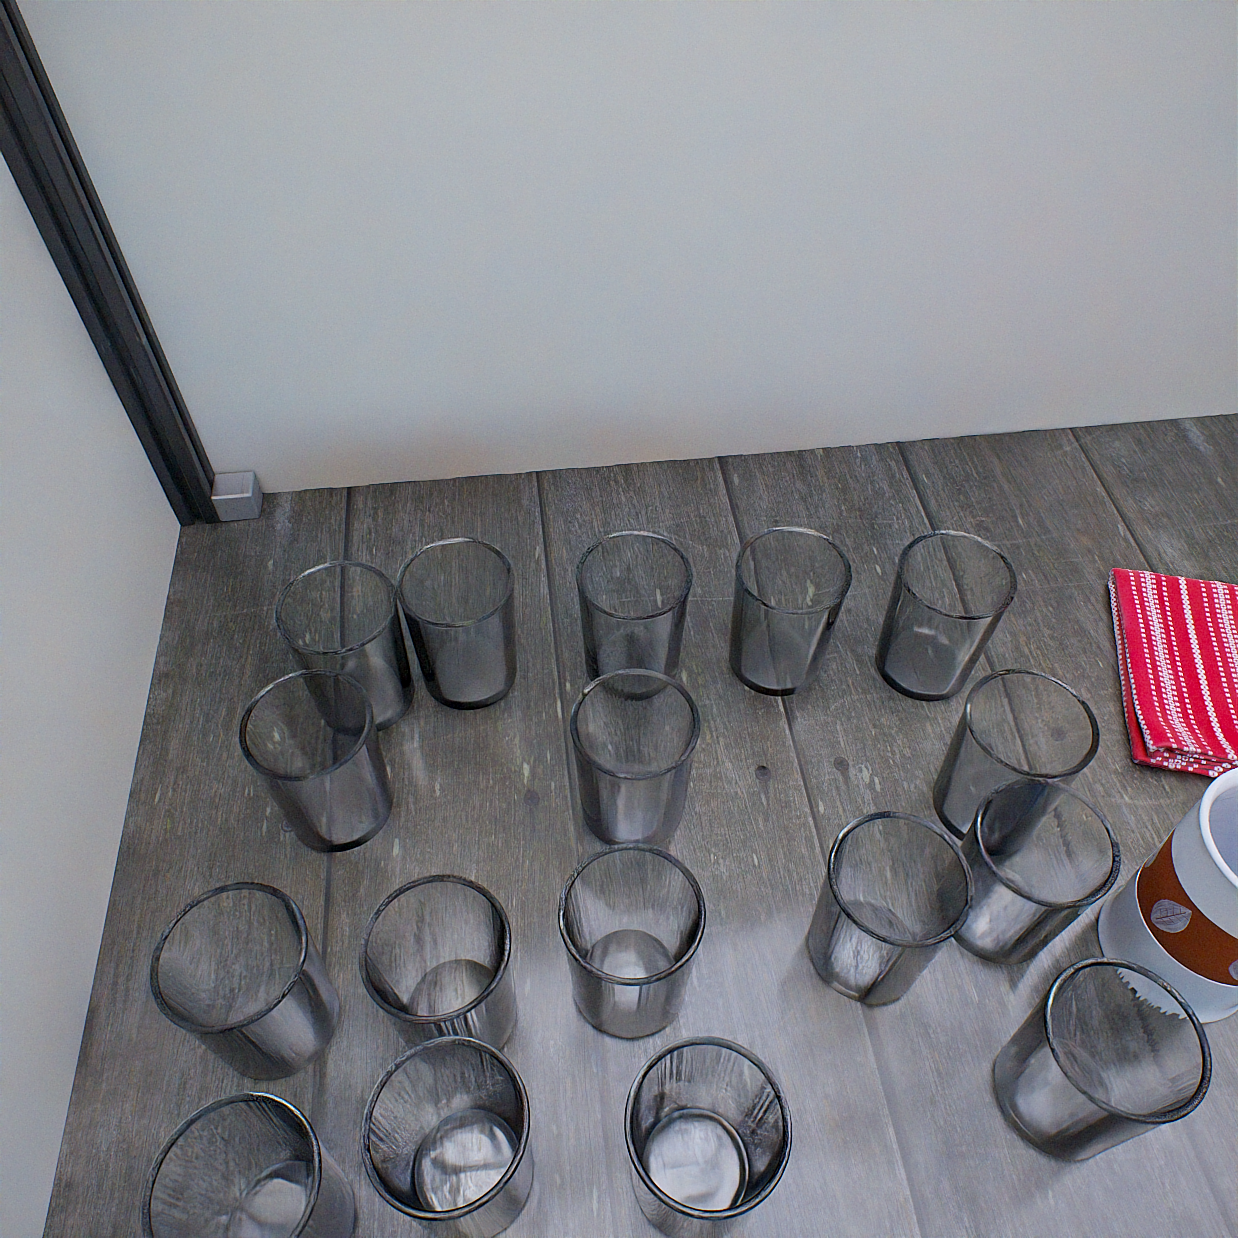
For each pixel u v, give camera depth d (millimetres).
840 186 685
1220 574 788
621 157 651
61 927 560
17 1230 493
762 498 833
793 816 659
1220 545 806
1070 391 855
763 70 620
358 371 751
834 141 661
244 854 640
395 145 628
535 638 744
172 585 771
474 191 656
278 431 784
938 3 604
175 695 711
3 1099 490
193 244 661
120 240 653
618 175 660
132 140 607
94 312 656
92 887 600
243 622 751
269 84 592
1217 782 519
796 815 660
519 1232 518
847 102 642
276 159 625
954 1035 578
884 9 603
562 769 678
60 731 578
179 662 728
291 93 597
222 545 796
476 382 772
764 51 612
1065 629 754
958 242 730
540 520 816
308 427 785
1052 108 663
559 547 798
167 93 589
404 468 829
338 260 681
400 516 817
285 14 566
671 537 806
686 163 659
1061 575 786
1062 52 636
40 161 587
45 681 567
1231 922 503
